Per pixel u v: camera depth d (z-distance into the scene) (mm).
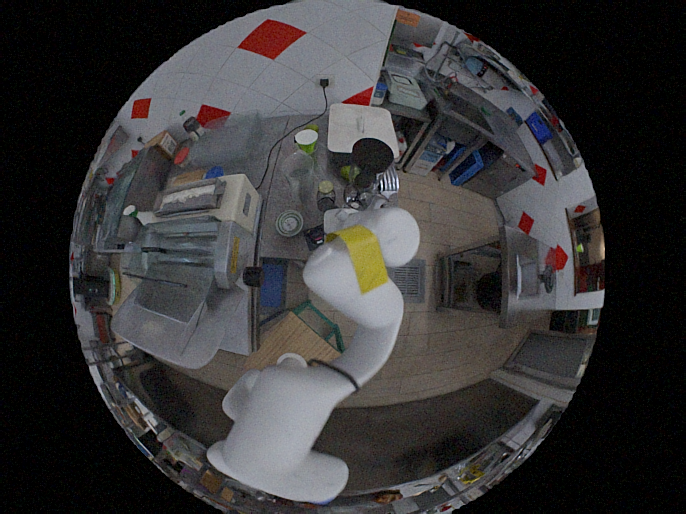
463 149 1253
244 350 555
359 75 469
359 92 576
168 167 635
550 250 761
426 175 1639
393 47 583
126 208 354
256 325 622
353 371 190
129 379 572
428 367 1461
